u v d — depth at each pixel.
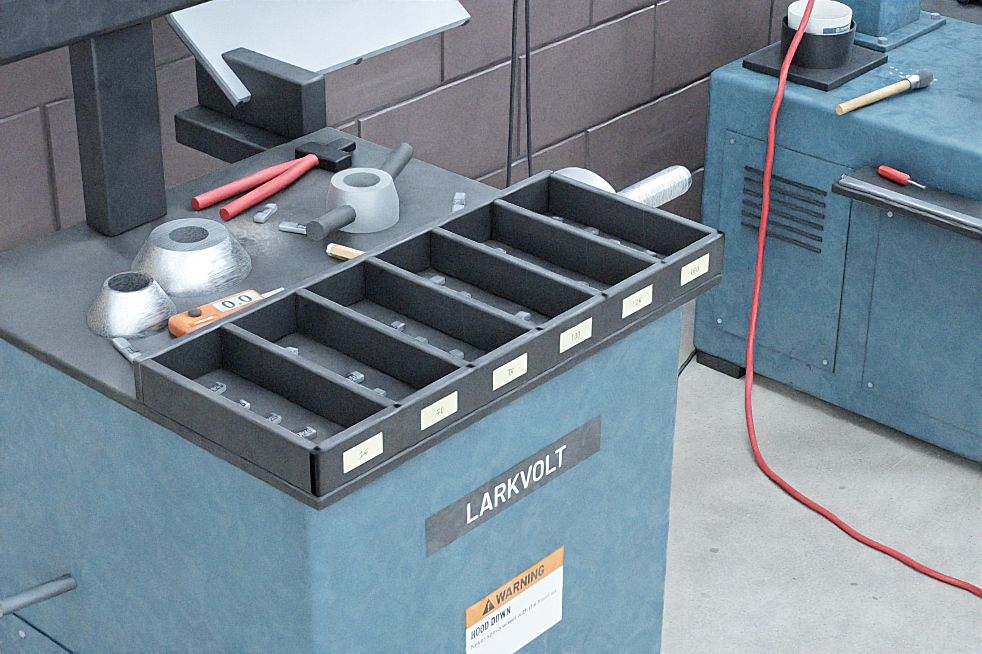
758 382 3.611
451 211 2.101
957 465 3.355
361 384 1.764
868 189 3.126
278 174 2.167
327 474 1.591
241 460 1.652
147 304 1.842
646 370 1.980
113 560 1.909
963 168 3.105
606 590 2.067
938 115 3.204
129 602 1.918
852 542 3.144
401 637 1.803
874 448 3.404
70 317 1.876
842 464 3.356
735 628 2.938
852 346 3.391
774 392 3.578
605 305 1.827
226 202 2.119
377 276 1.888
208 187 2.154
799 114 3.289
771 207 3.399
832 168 3.279
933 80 3.350
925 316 3.257
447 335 1.848
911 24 3.575
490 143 3.437
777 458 3.373
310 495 1.601
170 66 2.806
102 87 1.959
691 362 3.677
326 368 1.790
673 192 2.434
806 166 3.315
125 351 1.802
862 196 3.126
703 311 3.602
